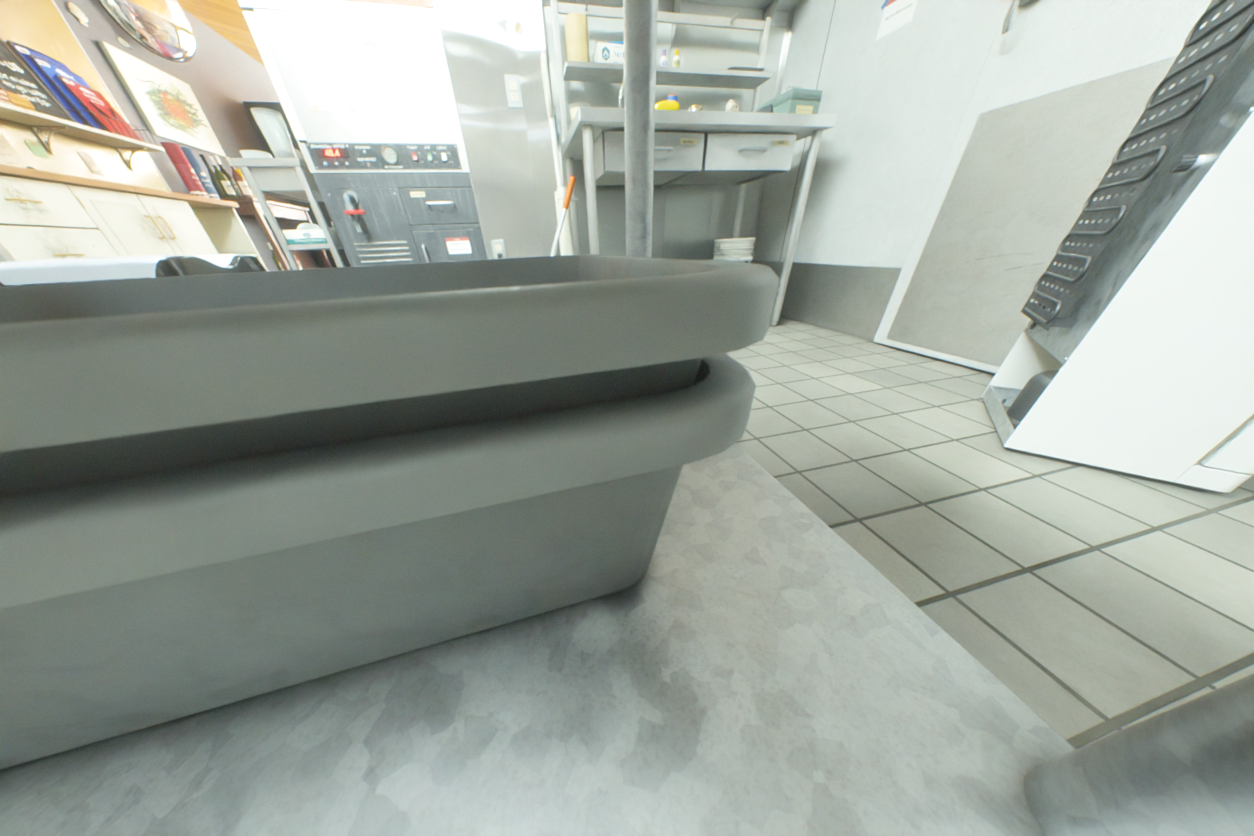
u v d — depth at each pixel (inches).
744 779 5.71
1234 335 20.74
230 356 2.67
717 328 3.79
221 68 133.62
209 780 5.98
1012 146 39.41
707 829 5.24
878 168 55.59
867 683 6.85
